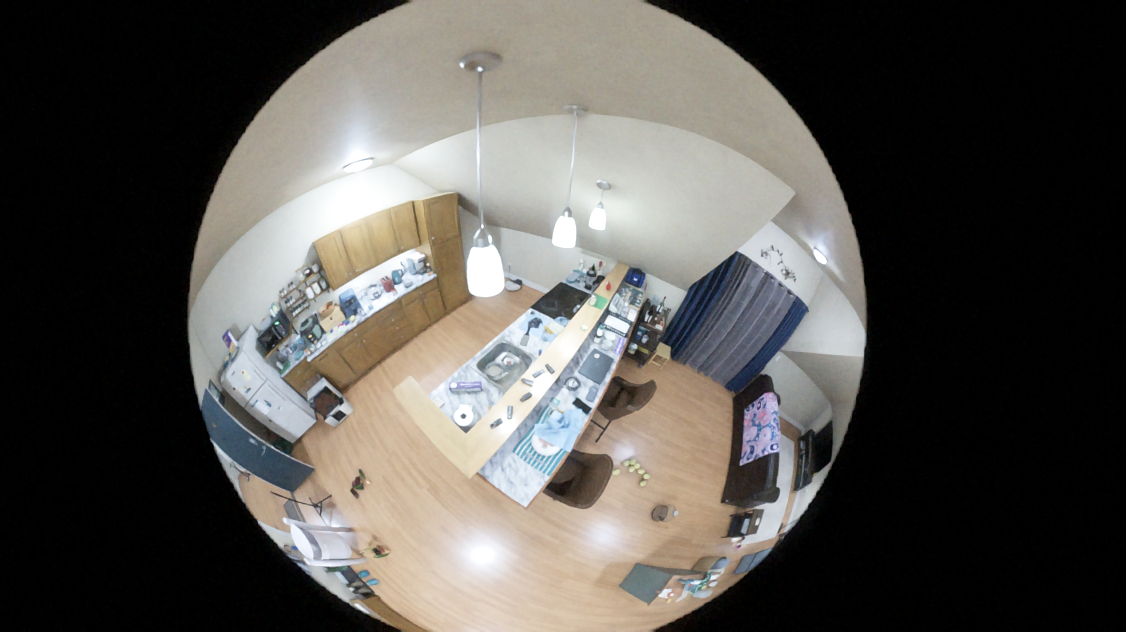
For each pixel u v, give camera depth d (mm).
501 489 885
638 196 1163
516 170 1531
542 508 1401
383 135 647
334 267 1708
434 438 949
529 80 342
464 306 3787
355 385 2255
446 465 1697
